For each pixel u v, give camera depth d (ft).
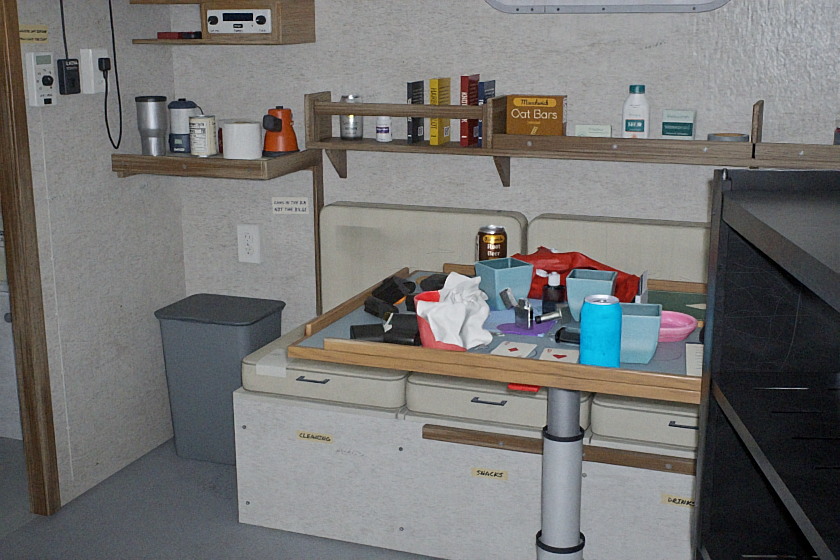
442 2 9.798
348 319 7.004
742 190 5.184
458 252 9.944
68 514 9.673
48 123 9.269
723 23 8.994
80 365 9.926
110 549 9.034
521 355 6.232
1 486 10.256
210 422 10.640
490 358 6.003
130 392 10.679
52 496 9.636
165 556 8.912
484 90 9.497
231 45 10.640
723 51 9.042
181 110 10.556
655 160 8.948
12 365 11.107
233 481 10.338
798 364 5.372
